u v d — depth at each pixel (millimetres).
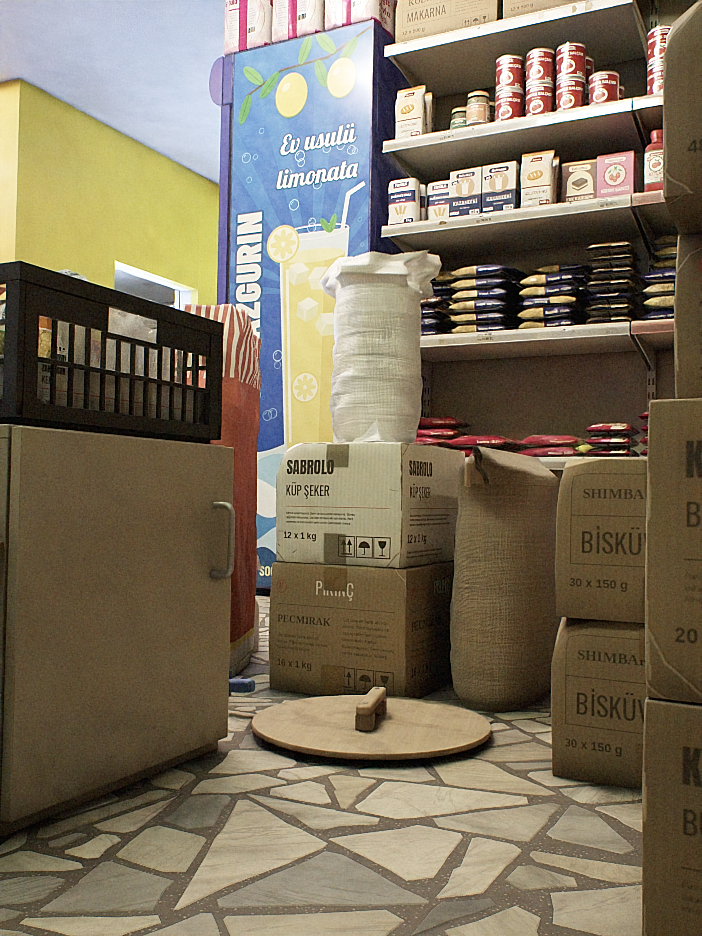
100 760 1123
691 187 740
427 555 1802
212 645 1331
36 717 1030
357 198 3342
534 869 947
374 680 1699
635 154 3022
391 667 1685
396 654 1680
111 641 1140
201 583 1307
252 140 3558
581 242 3396
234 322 1929
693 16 743
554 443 3047
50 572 1048
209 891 881
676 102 747
